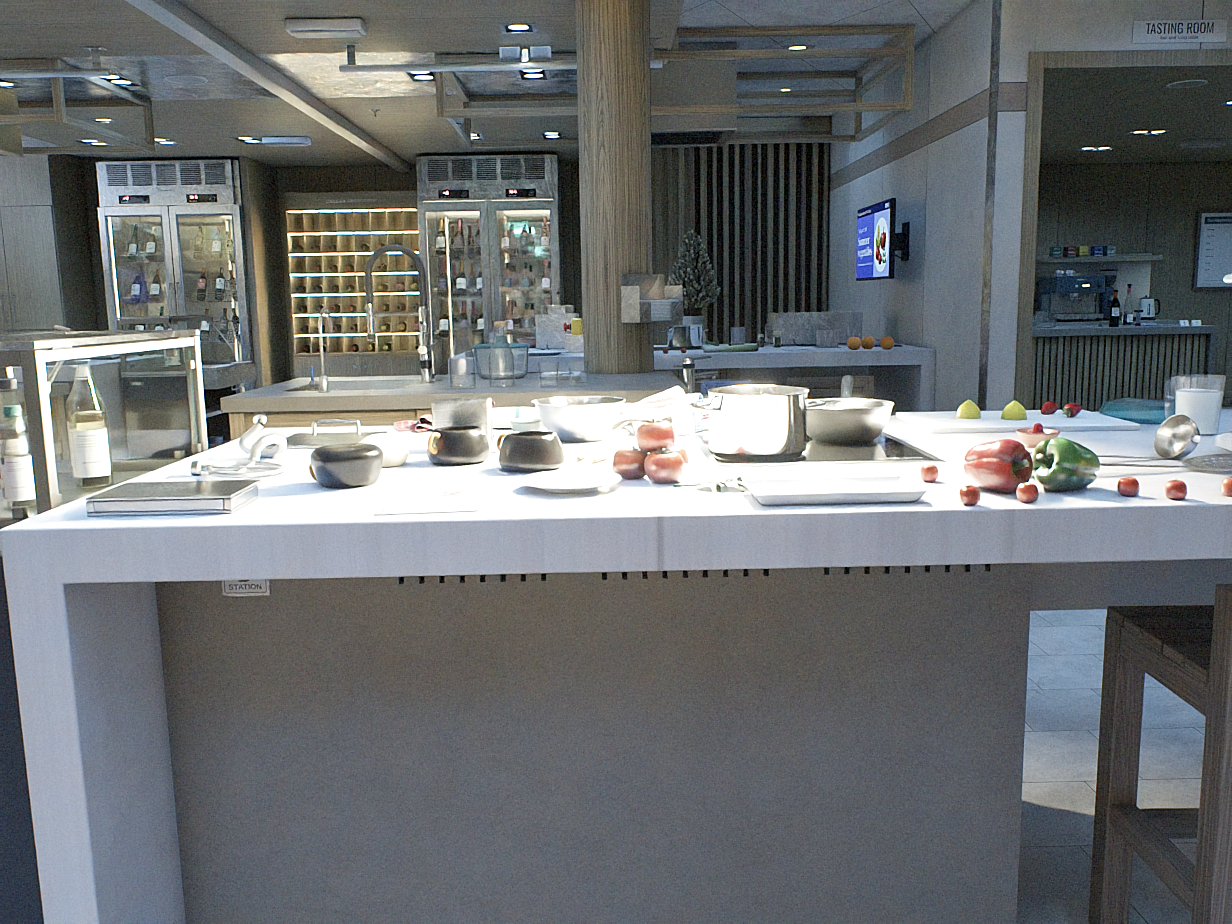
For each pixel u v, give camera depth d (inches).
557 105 262.14
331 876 70.55
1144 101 271.38
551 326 237.43
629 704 68.95
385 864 70.47
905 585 67.96
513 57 196.26
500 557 55.93
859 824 70.55
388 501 60.56
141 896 64.35
